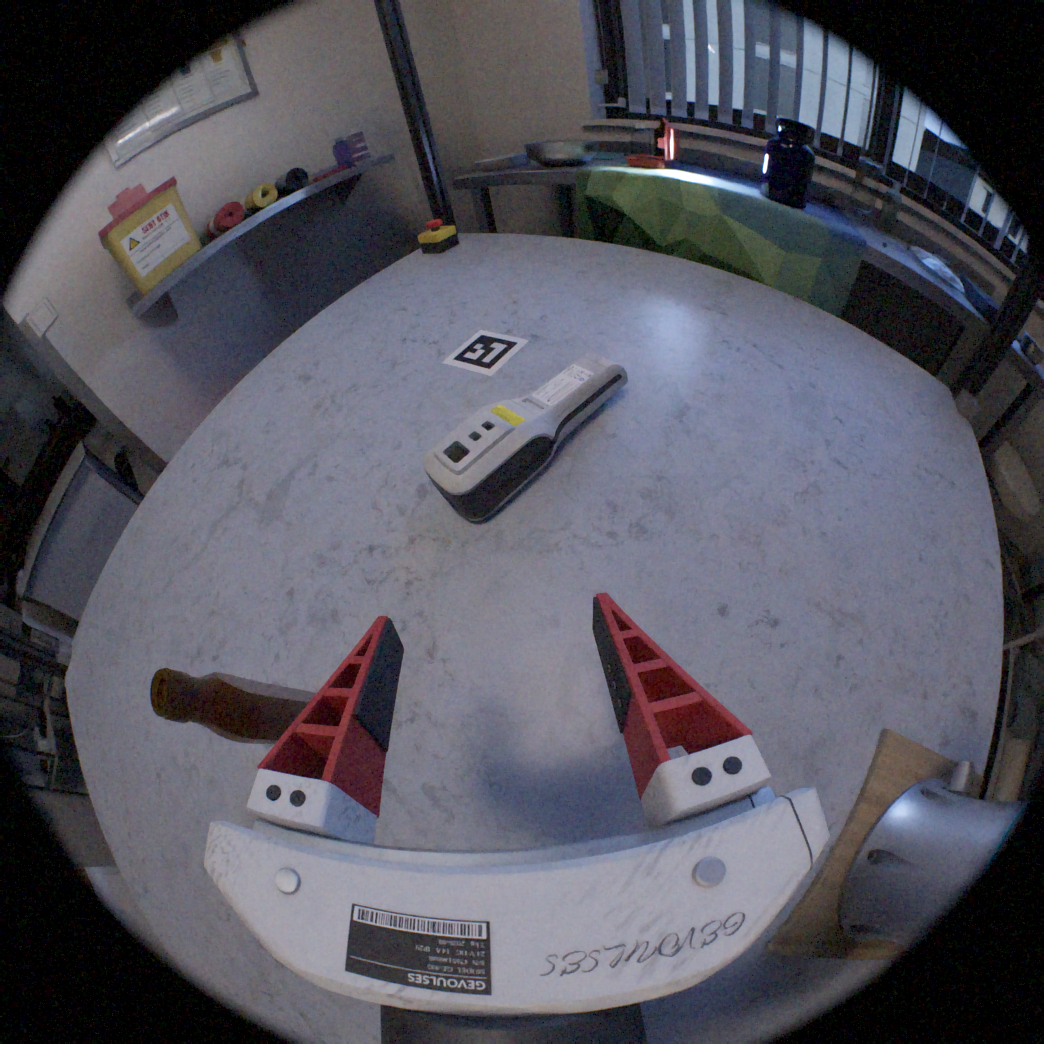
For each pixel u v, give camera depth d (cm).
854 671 19.8
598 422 34.9
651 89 56.4
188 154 28.8
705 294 46.9
